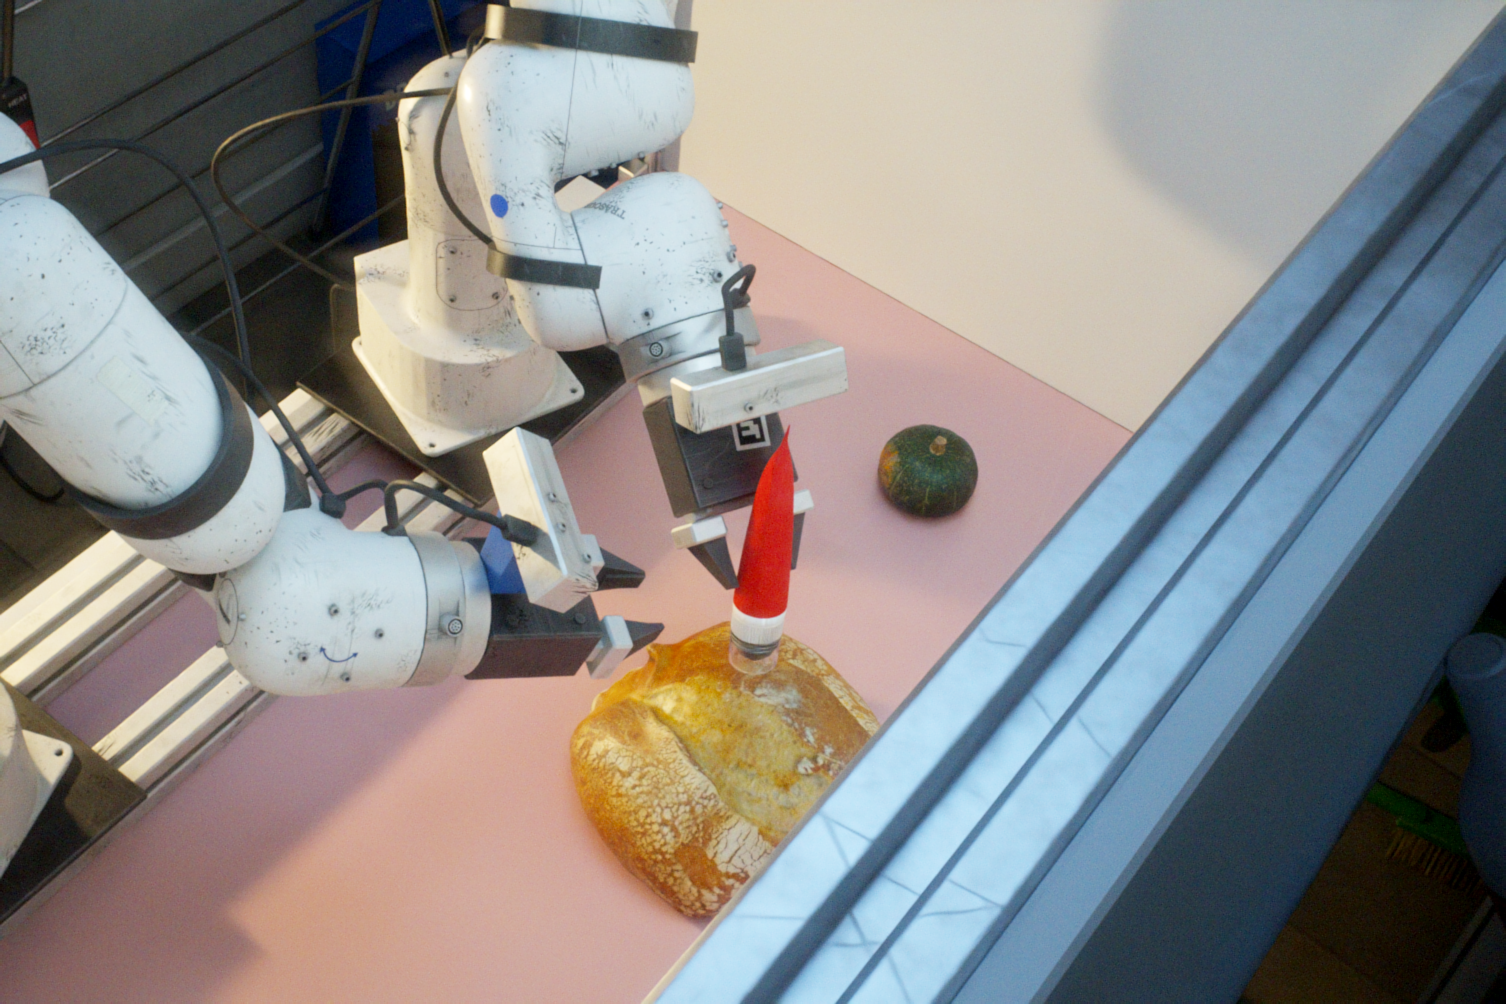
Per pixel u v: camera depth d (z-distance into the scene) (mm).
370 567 948
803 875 173
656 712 1249
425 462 1417
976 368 1586
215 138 2596
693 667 1260
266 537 901
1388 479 209
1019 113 1437
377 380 1459
